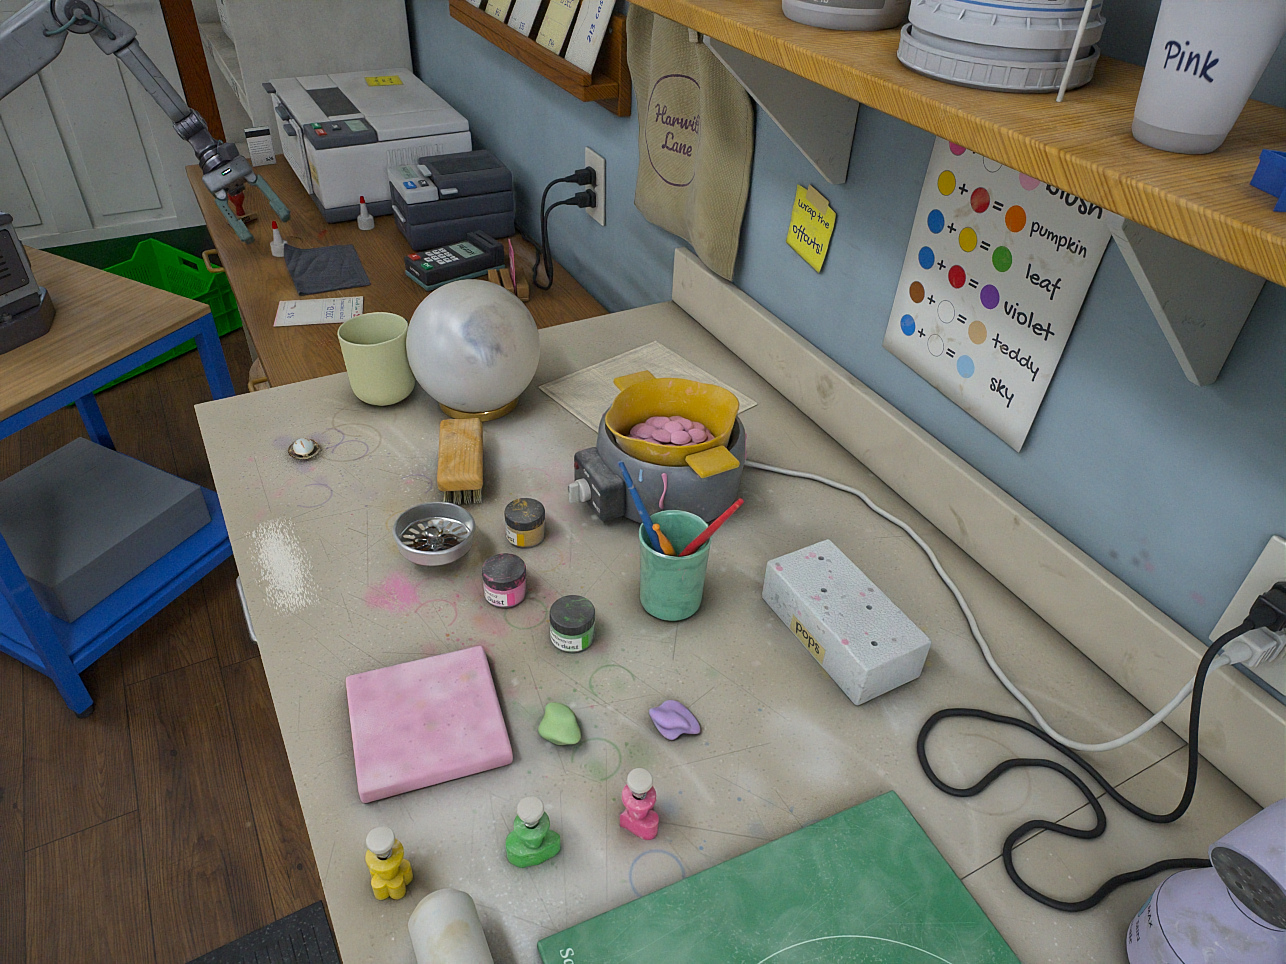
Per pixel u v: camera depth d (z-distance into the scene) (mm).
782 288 1151
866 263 998
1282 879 473
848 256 1021
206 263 1847
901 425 990
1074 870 680
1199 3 464
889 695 803
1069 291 774
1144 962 606
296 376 1394
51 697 1822
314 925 1485
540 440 1084
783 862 666
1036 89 592
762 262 1175
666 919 630
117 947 1450
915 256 925
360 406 1125
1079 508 832
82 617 1794
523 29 1504
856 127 954
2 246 1532
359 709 748
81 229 2965
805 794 722
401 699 757
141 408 2622
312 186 1873
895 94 601
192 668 1892
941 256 894
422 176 1739
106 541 1821
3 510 1882
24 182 2822
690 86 1166
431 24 2098
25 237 2911
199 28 2732
